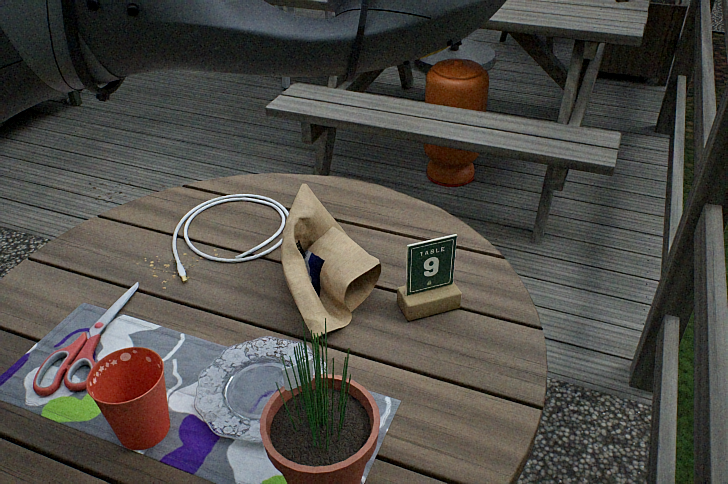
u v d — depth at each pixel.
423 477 0.691
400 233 1.047
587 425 1.837
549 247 2.499
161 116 3.474
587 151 2.186
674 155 2.433
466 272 0.964
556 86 3.704
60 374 0.802
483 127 2.349
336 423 0.639
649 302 2.241
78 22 0.321
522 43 2.722
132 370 0.734
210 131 3.325
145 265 0.990
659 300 1.738
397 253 1.003
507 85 3.726
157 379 0.735
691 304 1.707
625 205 2.721
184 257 1.004
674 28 3.488
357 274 0.872
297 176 1.193
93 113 3.518
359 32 0.340
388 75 3.871
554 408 1.886
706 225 1.461
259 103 3.585
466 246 1.015
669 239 2.017
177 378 0.806
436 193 2.820
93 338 0.849
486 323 0.877
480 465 0.702
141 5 0.321
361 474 0.652
